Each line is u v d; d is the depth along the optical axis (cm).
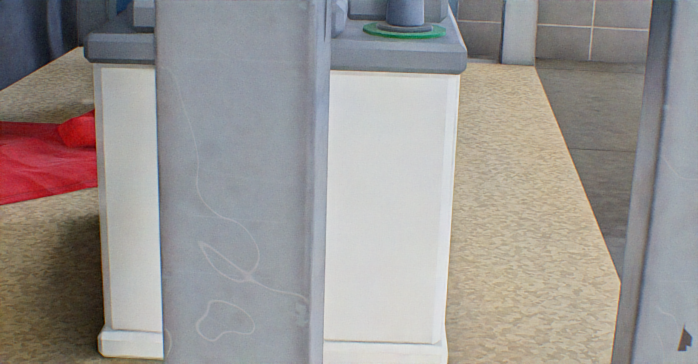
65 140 87.5
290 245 27.2
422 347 52.6
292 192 26.8
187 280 27.8
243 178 26.8
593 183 142.5
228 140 26.5
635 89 199.3
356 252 51.3
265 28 25.6
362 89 48.8
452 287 63.2
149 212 51.1
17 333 55.7
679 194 38.1
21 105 102.7
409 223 50.7
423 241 50.9
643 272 39.3
